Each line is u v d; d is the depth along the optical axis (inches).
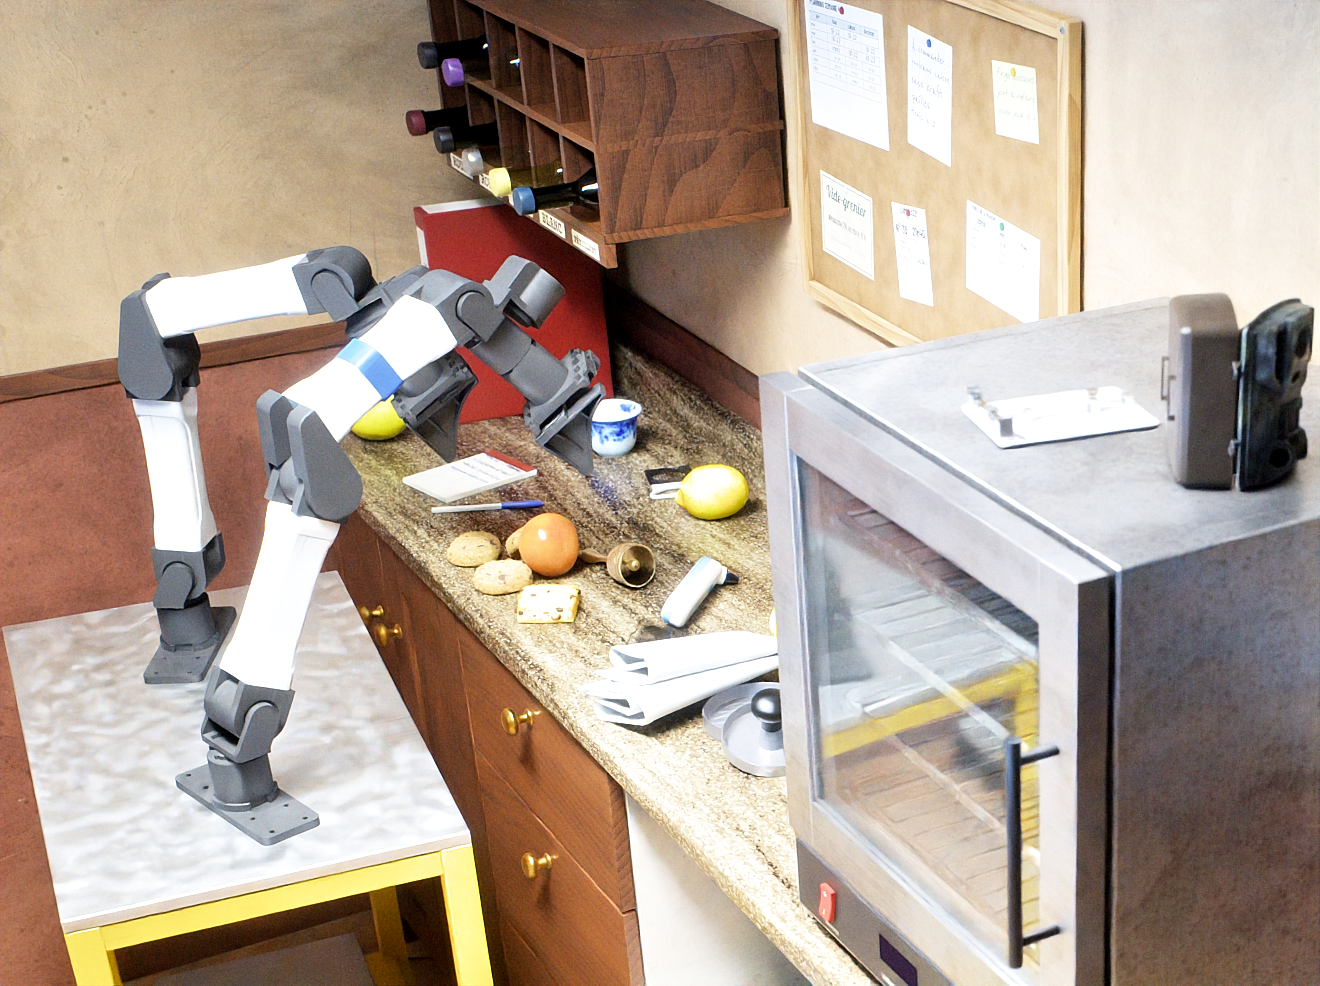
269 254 124.57
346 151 124.60
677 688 99.23
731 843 91.72
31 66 113.94
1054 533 65.23
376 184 126.31
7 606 124.41
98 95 116.27
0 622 124.55
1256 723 68.66
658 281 130.06
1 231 116.35
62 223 117.85
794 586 78.23
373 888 96.82
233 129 120.74
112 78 116.31
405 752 103.55
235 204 122.42
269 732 96.91
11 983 133.74
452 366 106.12
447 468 124.83
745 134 109.88
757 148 110.55
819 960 84.60
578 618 109.46
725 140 109.41
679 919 105.88
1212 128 82.75
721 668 101.30
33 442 121.55
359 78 123.36
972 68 94.18
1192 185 84.74
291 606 96.34
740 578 113.91
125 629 113.77
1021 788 65.32
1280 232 81.12
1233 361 65.77
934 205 99.96
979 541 66.14
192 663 109.87
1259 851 71.23
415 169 127.20
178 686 108.60
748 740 97.78
